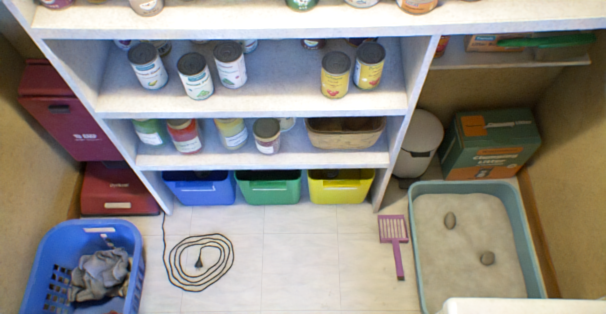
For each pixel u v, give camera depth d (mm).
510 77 1739
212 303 1812
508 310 962
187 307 1808
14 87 1592
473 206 1903
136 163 1566
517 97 1850
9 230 1557
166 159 1571
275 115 1289
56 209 1829
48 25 1005
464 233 1847
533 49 1481
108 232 1759
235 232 1941
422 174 2017
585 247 1579
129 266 1867
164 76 1291
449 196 1919
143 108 1280
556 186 1742
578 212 1611
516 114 1821
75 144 1718
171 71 1337
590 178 1544
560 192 1716
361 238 1917
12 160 1573
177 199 2015
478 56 1475
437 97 1845
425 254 1814
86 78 1236
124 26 1002
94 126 1608
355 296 1812
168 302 1818
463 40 1503
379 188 1772
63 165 1882
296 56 1353
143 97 1297
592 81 1533
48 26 1003
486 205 1893
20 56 1629
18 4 967
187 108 1278
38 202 1713
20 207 1612
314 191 1852
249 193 1867
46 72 1506
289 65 1338
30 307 1599
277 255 1892
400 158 1884
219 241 1925
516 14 992
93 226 1722
